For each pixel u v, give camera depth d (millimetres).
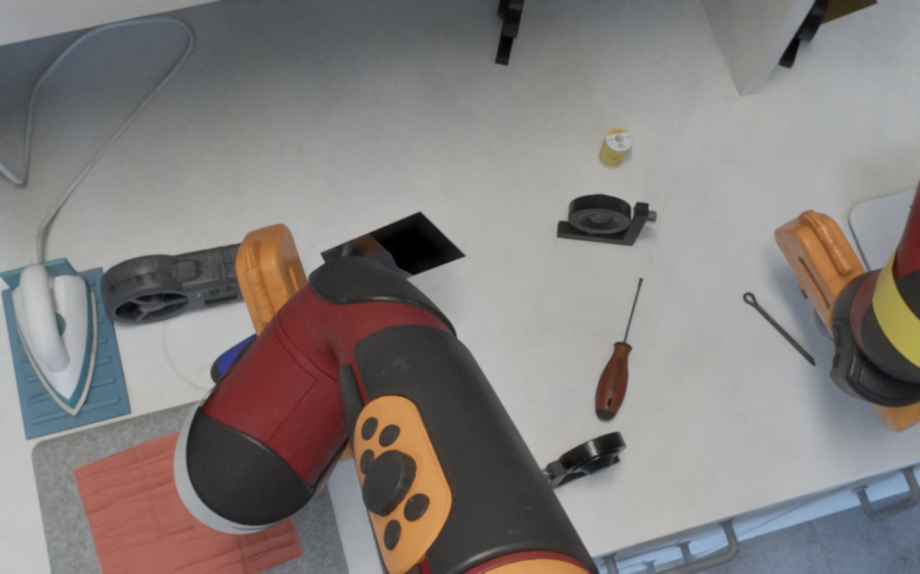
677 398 1121
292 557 1034
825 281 960
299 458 730
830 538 1830
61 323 1050
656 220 1185
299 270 950
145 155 1173
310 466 739
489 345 1127
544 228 1174
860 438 1120
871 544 1831
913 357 776
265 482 725
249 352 739
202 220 1153
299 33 1233
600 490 1086
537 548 502
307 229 1157
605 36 1256
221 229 1151
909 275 780
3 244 1131
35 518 1044
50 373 1050
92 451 1056
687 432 1110
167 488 1048
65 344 1052
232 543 1035
